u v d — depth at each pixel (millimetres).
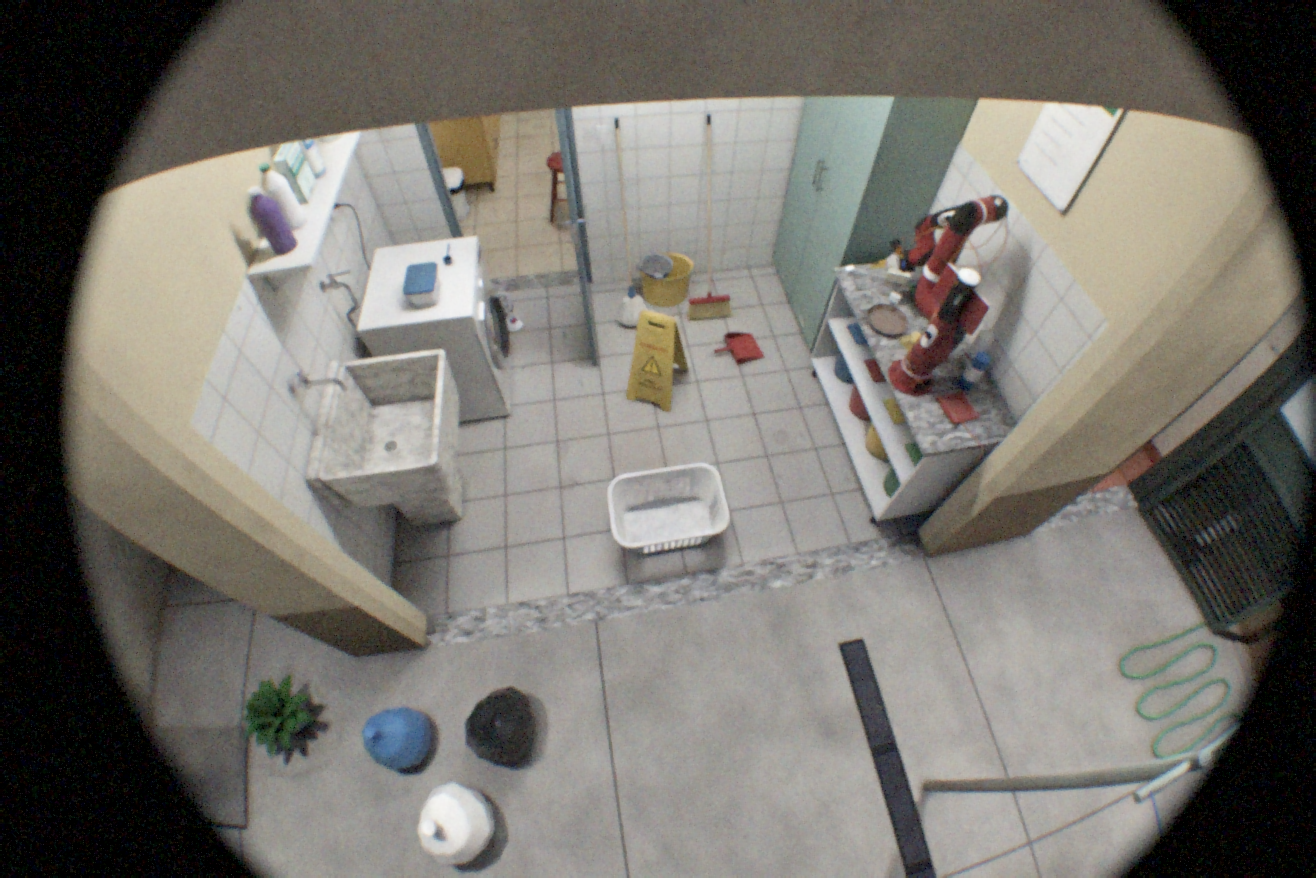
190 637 2415
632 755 2302
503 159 4790
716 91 683
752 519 2954
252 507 1393
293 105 580
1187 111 801
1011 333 2310
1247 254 1178
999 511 2454
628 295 3563
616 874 2040
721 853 2101
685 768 2282
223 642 2424
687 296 3894
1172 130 1423
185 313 1431
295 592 1721
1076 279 1925
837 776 2281
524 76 622
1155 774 1073
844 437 3114
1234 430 2426
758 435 3259
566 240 4181
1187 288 1321
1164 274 1386
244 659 2392
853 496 3059
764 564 2817
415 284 2497
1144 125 1518
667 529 2896
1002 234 2267
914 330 2627
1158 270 1403
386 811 2103
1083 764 2295
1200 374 1709
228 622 2482
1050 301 2061
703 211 3600
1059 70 723
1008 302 2299
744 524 2936
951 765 2308
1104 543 2947
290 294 2047
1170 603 2745
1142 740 2342
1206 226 1229
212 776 2007
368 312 2542
